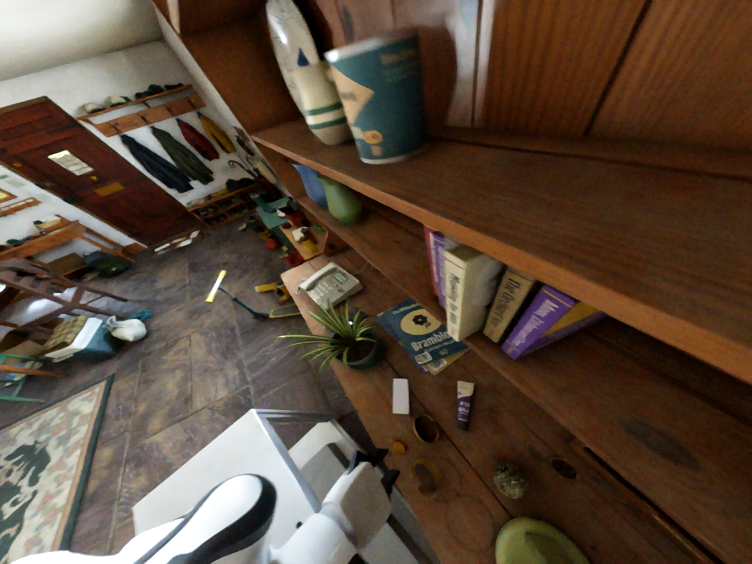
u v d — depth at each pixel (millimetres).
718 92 144
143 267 3255
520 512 444
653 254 110
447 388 623
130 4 1494
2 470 1562
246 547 279
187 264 3039
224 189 3577
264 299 2213
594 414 252
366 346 663
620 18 153
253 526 287
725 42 132
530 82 214
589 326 316
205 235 3555
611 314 110
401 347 735
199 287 2598
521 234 139
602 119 193
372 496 412
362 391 666
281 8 414
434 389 628
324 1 342
